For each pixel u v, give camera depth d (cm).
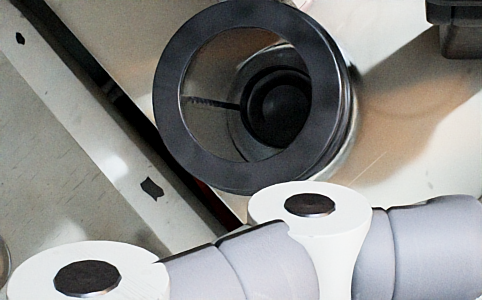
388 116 38.8
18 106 70.1
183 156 27.8
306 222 11.9
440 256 12.0
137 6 41.9
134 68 41.9
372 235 12.1
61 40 100.1
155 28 41.7
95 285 9.9
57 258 10.6
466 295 12.4
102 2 42.4
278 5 27.1
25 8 54.7
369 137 39.0
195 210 49.6
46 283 10.0
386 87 38.8
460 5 22.2
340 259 11.8
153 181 50.0
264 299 10.9
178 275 10.4
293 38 26.9
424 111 38.4
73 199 69.6
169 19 41.5
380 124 38.9
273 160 27.0
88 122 51.1
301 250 11.5
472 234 12.2
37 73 52.0
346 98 27.7
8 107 69.7
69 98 51.5
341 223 11.9
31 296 9.7
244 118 35.9
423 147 38.4
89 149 51.1
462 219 12.3
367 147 39.0
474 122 37.8
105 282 9.9
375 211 12.4
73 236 69.5
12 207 71.0
